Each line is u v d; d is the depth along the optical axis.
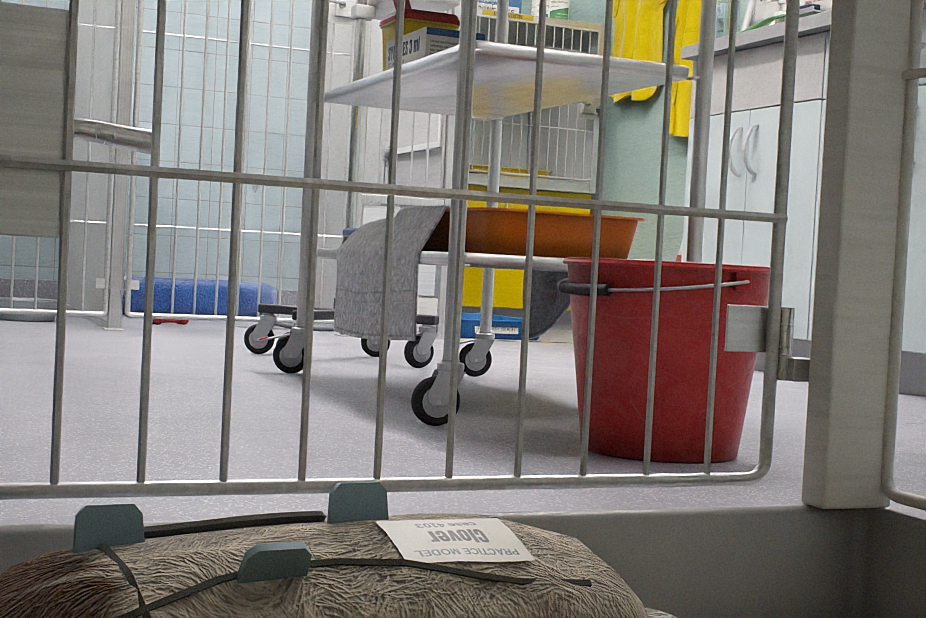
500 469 1.578
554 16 5.378
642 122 5.131
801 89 3.318
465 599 0.447
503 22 2.846
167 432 1.747
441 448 1.731
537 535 0.501
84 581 0.415
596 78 2.161
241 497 1.309
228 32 3.929
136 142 0.691
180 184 5.344
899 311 0.780
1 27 0.621
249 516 0.479
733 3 0.768
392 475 1.492
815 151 3.258
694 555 0.750
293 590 0.430
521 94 2.409
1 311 3.721
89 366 2.644
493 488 0.723
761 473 0.790
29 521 1.144
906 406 2.705
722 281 1.675
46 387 2.217
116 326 3.864
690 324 1.676
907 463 1.824
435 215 2.180
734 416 1.734
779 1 3.830
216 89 5.380
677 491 1.484
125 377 2.458
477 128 5.822
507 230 2.051
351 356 3.290
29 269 5.138
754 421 2.264
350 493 0.484
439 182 4.296
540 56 0.721
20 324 3.879
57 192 0.635
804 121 3.302
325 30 0.674
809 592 0.783
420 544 0.463
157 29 0.643
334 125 5.398
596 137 5.317
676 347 1.681
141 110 5.270
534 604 0.455
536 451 1.750
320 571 0.440
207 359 2.968
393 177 0.692
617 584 0.487
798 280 3.302
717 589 0.757
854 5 0.761
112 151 3.814
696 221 2.109
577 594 0.466
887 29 0.771
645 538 0.737
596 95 2.369
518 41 5.729
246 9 0.658
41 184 0.632
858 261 0.771
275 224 5.504
